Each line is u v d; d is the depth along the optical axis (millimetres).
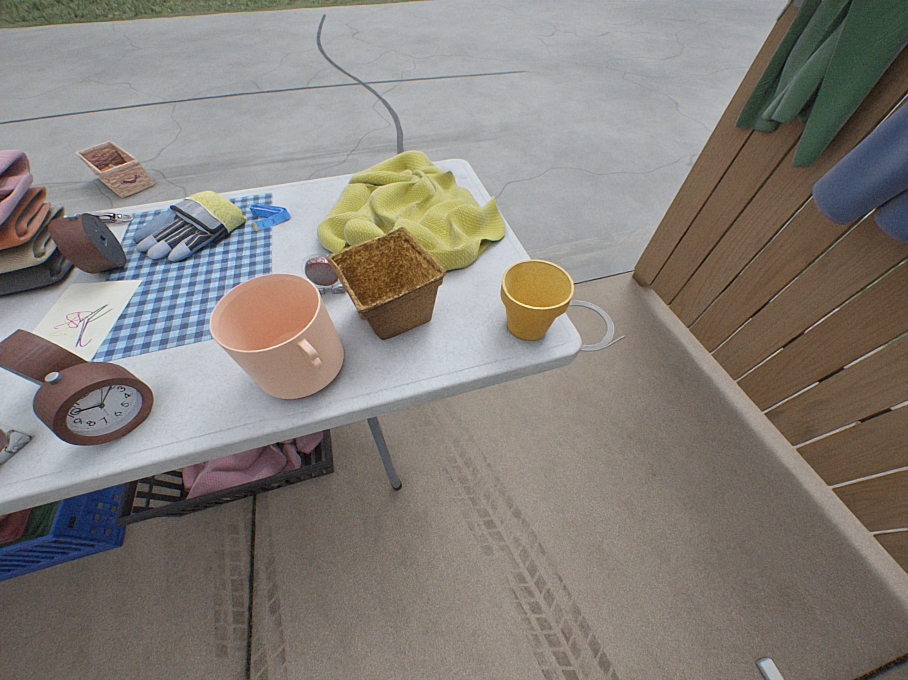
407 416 1346
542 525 1123
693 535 1105
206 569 1056
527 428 1316
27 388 581
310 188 937
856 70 798
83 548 1040
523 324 589
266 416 550
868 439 1005
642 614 990
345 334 645
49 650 949
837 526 1120
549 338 639
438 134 2749
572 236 1993
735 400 1382
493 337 640
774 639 958
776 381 1211
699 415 1345
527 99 3150
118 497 1177
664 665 927
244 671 923
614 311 1658
